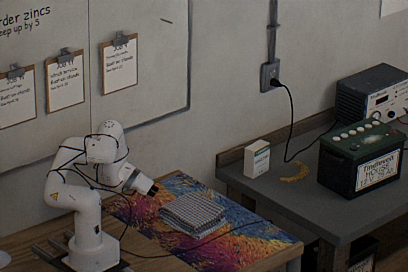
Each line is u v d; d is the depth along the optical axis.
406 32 4.732
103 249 3.386
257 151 4.080
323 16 4.324
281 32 4.190
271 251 3.577
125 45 3.637
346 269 3.934
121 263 3.443
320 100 4.484
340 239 3.768
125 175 3.680
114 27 3.607
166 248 3.574
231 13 3.977
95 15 3.538
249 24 4.058
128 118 3.780
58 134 3.593
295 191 4.039
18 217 3.613
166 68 3.824
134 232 3.655
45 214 3.690
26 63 3.413
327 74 4.459
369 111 4.401
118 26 3.617
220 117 4.117
